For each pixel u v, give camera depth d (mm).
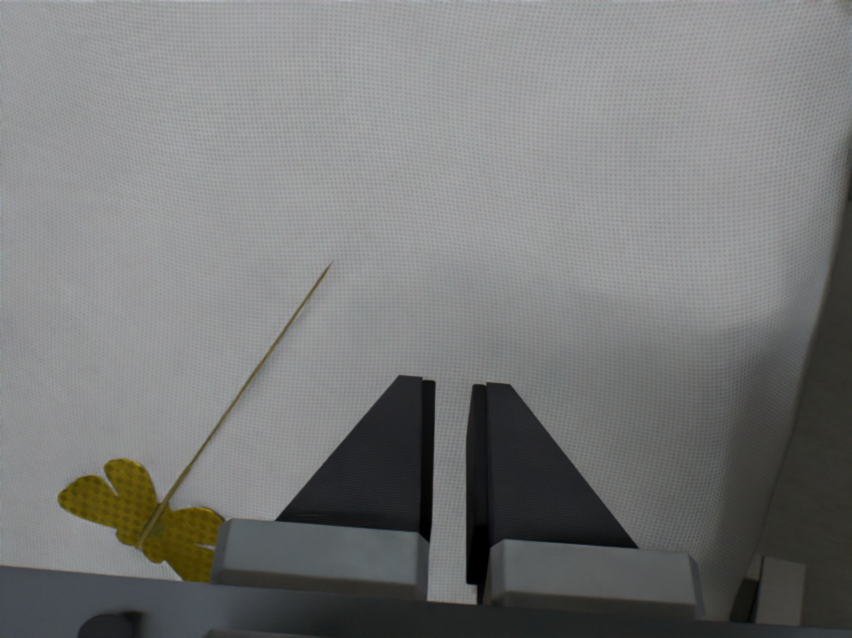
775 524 877
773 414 494
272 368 505
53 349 524
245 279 493
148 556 553
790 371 489
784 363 483
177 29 461
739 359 463
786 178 436
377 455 217
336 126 463
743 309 455
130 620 170
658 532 495
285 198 477
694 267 451
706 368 464
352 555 189
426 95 451
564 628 175
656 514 493
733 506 496
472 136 453
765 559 656
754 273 449
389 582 186
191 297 501
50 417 536
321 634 171
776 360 477
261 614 173
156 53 466
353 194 471
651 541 498
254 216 482
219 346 507
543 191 456
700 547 497
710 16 419
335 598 176
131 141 481
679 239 449
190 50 463
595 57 434
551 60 438
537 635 174
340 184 471
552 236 461
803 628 178
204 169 480
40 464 547
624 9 426
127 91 474
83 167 490
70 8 466
